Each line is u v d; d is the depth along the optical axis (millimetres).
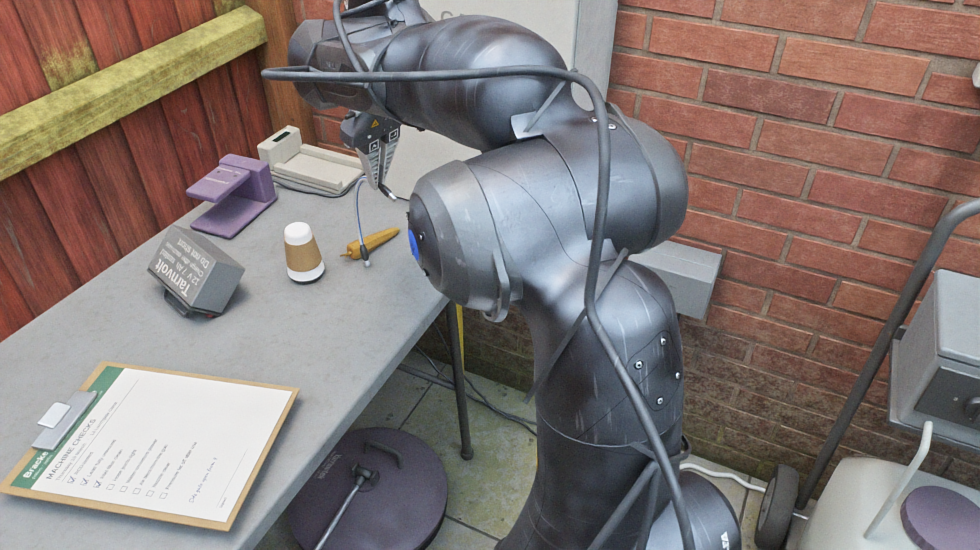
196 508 855
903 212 1218
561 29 1067
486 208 458
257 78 1664
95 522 872
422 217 473
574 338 446
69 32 1214
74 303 1191
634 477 483
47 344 1115
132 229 1451
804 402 1563
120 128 1364
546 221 467
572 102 527
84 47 1248
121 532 862
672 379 465
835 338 1432
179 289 1133
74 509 886
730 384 1633
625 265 468
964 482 1495
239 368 1075
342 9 1499
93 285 1228
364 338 1126
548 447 505
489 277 462
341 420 1004
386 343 1118
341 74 489
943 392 1007
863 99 1140
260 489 909
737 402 1652
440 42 551
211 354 1098
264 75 540
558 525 523
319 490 1651
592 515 503
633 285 450
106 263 1418
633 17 1231
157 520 874
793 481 1539
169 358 1091
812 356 1480
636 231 502
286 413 972
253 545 877
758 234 1368
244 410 974
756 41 1162
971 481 1485
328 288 1223
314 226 1368
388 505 1616
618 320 437
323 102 735
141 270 1261
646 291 449
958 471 1485
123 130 1364
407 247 1316
